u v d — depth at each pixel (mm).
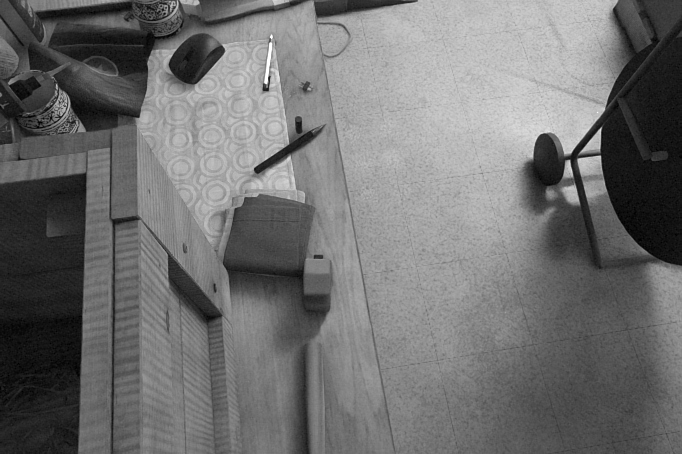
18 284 582
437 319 1675
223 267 729
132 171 399
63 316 711
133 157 404
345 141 1923
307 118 895
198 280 558
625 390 1600
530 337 1657
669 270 1749
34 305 653
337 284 783
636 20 2047
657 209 1493
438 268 1740
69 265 556
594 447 1538
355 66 2054
